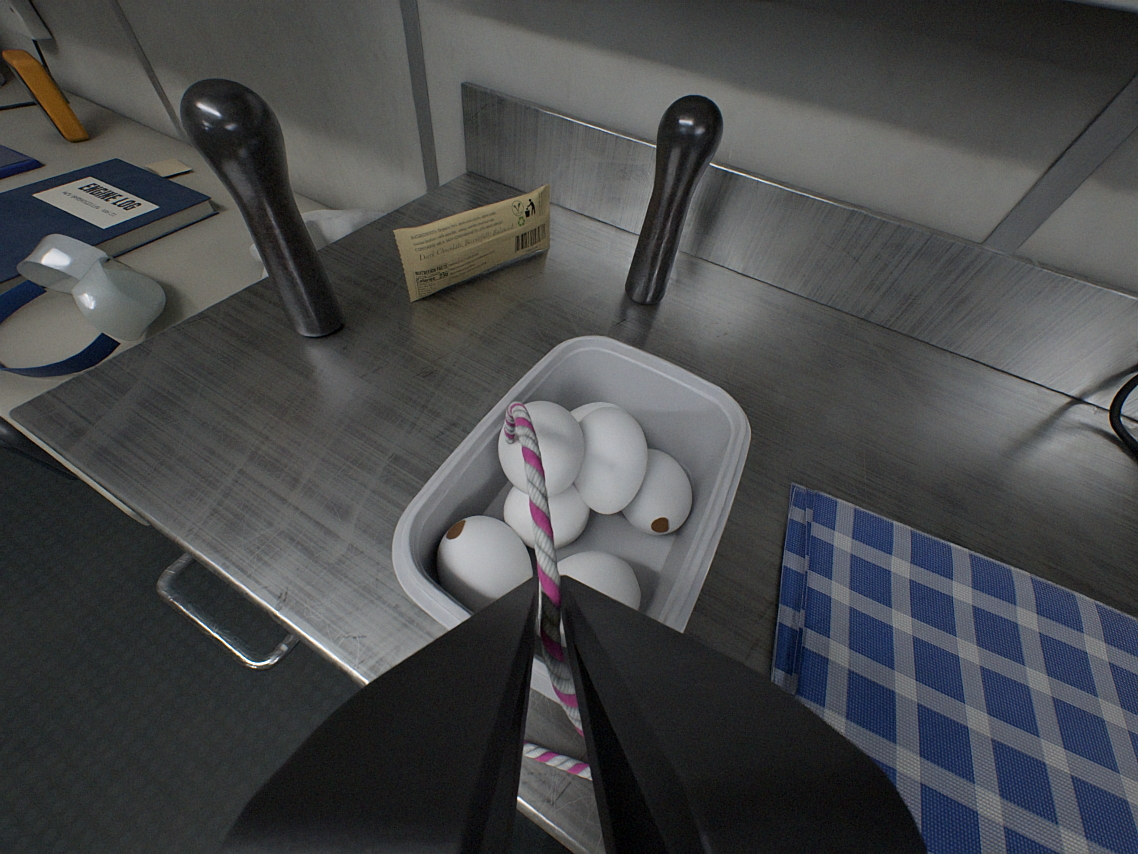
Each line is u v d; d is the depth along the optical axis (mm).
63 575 1023
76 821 783
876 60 323
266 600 223
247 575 229
